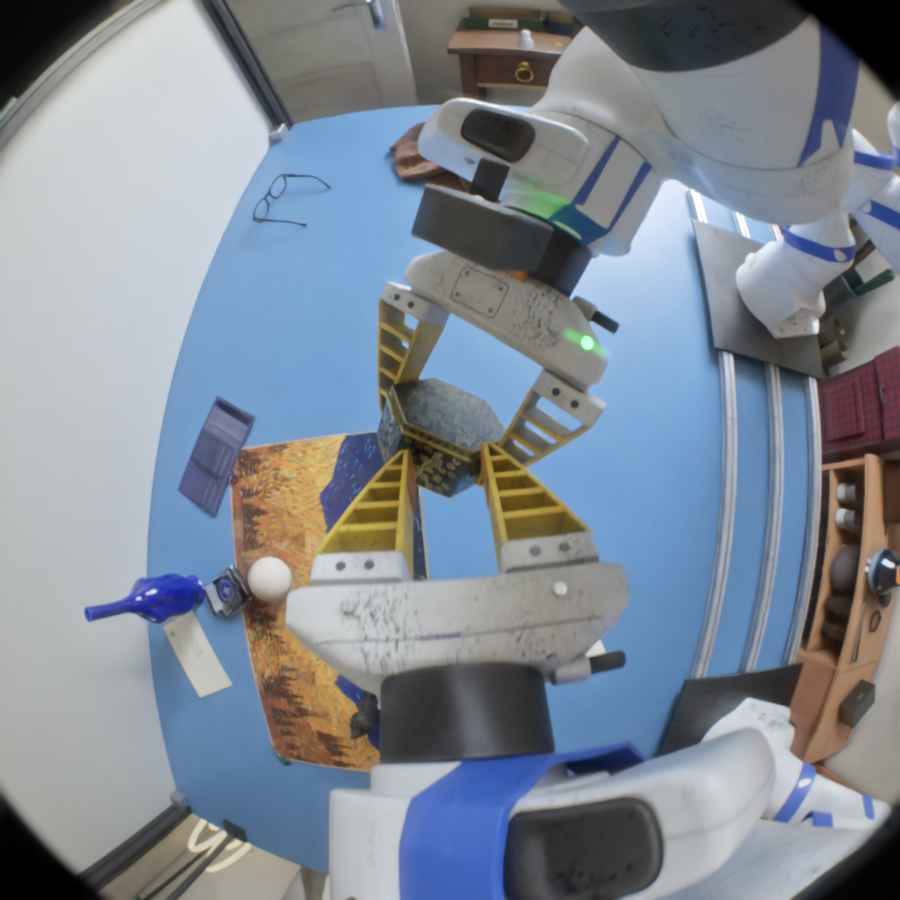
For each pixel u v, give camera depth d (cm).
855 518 90.2
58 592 35.0
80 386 39.9
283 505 56.1
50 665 29.5
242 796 49.3
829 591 90.5
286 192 66.4
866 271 85.2
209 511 57.0
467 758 7.6
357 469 55.7
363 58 75.0
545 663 10.6
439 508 54.2
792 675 41.2
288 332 60.5
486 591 12.2
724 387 51.5
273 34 59.1
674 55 5.2
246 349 61.1
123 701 44.3
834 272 31.6
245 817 48.3
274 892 74.5
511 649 10.6
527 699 9.4
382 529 15.8
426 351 24.3
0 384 24.1
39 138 14.7
